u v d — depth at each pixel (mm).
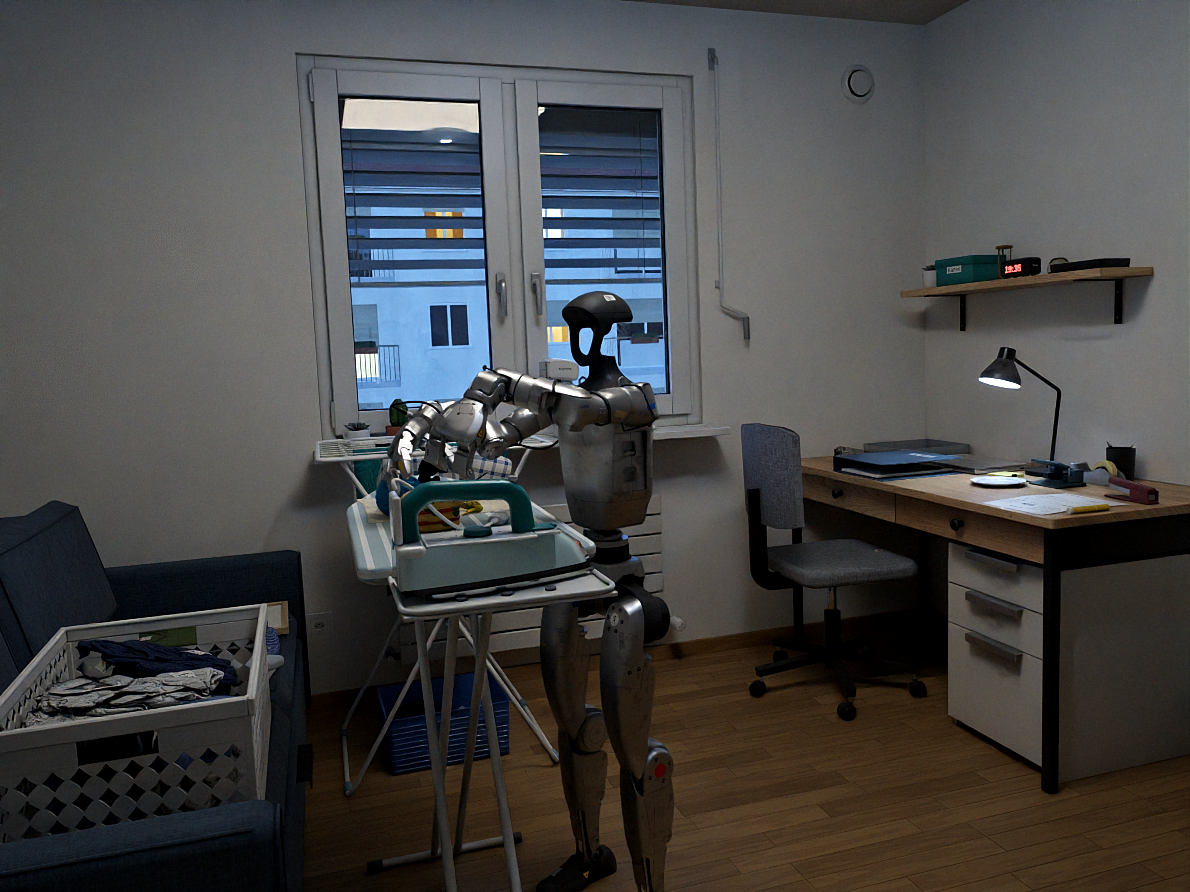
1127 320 2789
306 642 2969
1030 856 2074
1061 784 2397
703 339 3419
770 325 3499
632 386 1703
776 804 2351
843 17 3475
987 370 2831
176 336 2872
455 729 2634
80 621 2349
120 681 1545
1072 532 2312
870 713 2899
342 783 2561
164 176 2825
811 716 2893
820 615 3672
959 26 3407
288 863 1635
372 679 3146
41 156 2721
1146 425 2749
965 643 2692
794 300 3522
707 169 3369
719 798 2394
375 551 1419
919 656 3398
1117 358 2832
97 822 1357
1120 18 2742
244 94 2875
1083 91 2889
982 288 3096
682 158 3337
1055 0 2971
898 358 3686
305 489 3028
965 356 3494
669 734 2800
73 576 2413
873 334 3641
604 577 1241
